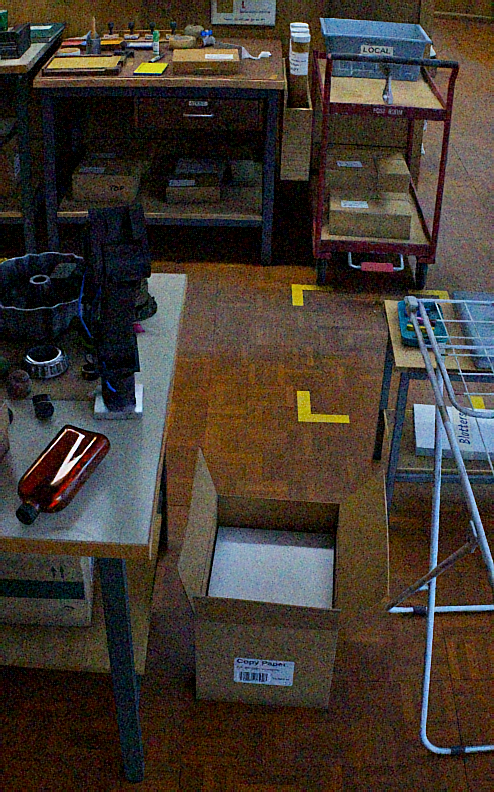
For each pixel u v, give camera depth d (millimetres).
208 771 1987
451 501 2782
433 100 3593
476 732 2086
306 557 2321
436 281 3934
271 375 3304
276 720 2114
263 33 4079
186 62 3511
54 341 1974
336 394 3223
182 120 3642
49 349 1904
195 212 3874
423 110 3406
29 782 1927
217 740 2060
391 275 3959
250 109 3618
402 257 3717
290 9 4017
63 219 3867
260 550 2336
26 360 1855
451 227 4399
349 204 3795
